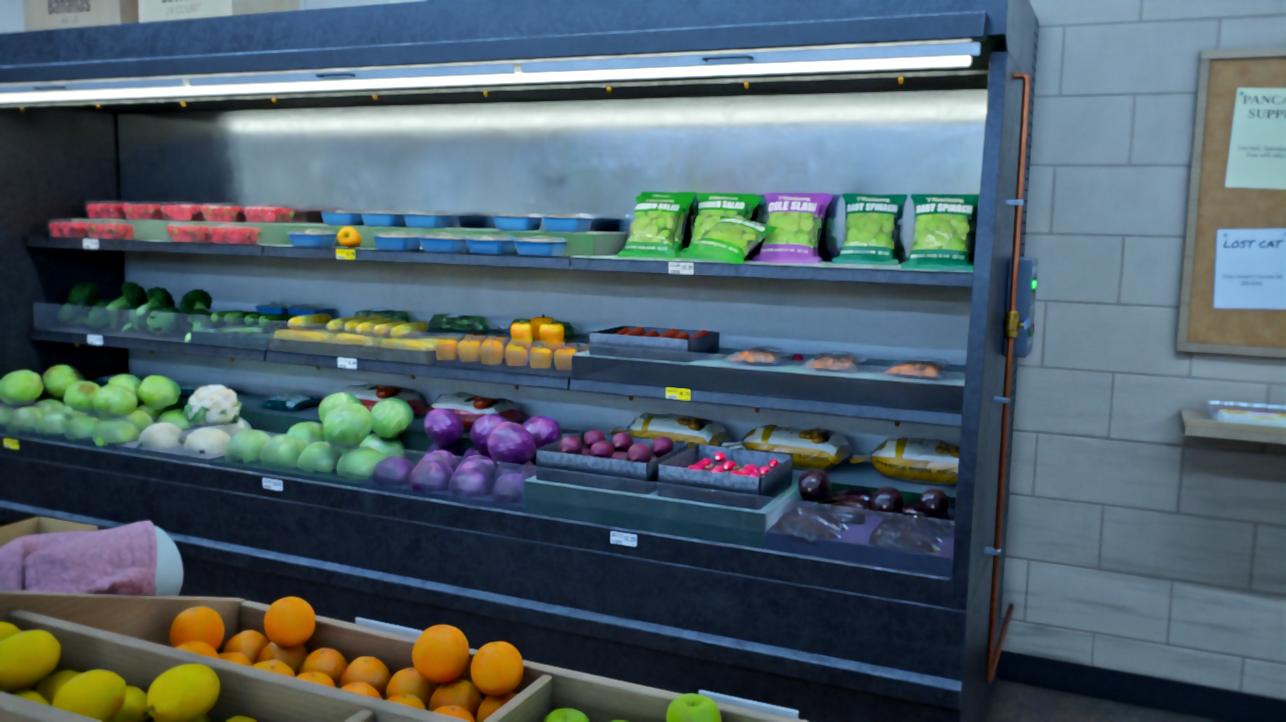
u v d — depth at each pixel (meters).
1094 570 3.268
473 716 1.533
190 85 3.375
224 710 1.248
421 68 3.017
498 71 2.917
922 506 2.750
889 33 2.466
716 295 3.534
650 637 2.831
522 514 2.983
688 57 2.690
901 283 2.839
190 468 3.489
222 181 4.353
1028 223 3.237
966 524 2.484
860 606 2.610
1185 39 3.014
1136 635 3.239
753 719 1.408
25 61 3.724
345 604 3.282
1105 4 3.087
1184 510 3.147
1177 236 3.077
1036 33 3.108
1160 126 3.064
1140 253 3.121
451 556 3.098
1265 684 3.110
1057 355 3.245
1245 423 2.799
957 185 3.179
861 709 2.638
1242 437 2.798
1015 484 3.336
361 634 1.667
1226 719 3.159
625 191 3.623
